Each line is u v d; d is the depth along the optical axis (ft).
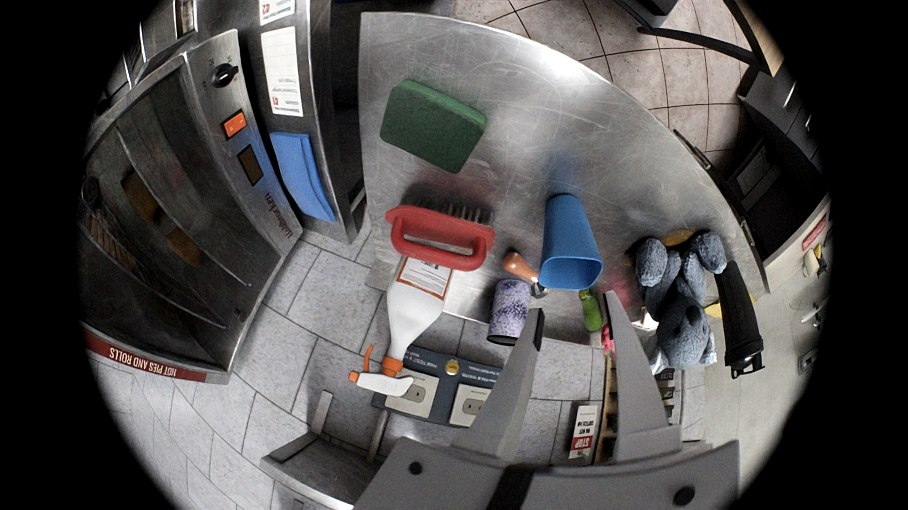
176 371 0.328
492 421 0.266
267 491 0.446
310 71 0.550
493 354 1.512
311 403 1.029
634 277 1.039
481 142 0.707
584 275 0.706
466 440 0.244
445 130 0.597
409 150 0.685
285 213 1.210
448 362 1.277
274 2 0.256
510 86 0.521
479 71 0.506
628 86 1.960
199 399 0.609
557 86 0.475
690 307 0.531
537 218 0.923
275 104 0.669
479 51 0.454
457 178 0.866
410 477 0.166
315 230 1.588
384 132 0.643
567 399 1.375
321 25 0.434
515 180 0.798
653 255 0.711
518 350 0.387
